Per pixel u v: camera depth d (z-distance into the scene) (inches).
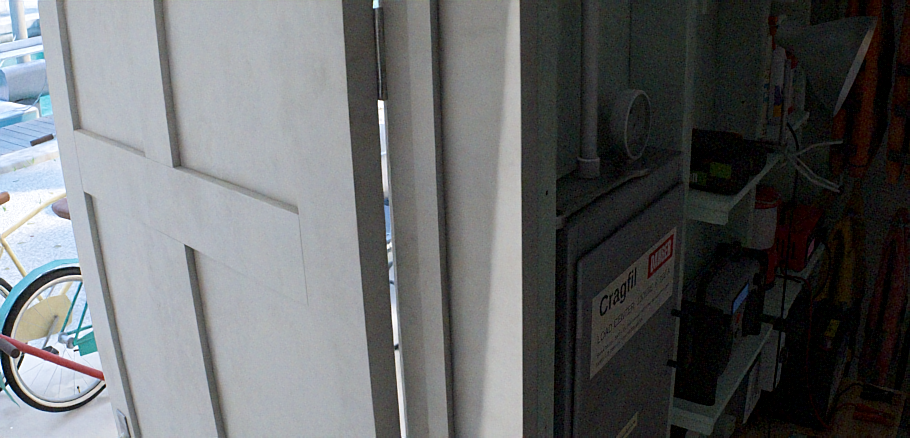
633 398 41.49
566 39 37.38
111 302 56.37
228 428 47.51
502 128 28.80
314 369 38.33
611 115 39.62
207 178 40.09
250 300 40.92
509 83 28.09
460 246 31.50
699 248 60.85
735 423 68.64
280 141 35.15
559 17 36.48
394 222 33.19
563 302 33.57
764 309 61.85
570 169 39.89
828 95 48.84
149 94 41.96
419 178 31.08
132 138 46.20
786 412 69.54
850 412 70.55
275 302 39.16
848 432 67.67
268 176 36.57
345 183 31.77
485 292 31.44
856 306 84.26
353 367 34.91
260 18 33.87
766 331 59.07
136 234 49.46
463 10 28.30
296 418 41.00
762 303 57.88
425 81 29.58
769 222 60.99
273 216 36.14
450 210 31.27
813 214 68.91
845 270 79.21
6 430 127.89
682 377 50.62
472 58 28.67
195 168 41.39
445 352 33.11
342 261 33.31
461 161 30.28
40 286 125.22
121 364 57.94
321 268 34.53
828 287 80.62
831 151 74.78
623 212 36.90
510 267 30.38
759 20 54.36
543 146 29.97
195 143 40.70
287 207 35.62
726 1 55.32
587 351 35.14
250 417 44.85
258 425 44.41
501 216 29.94
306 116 32.40
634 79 43.93
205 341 45.87
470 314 32.22
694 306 49.41
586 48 36.60
